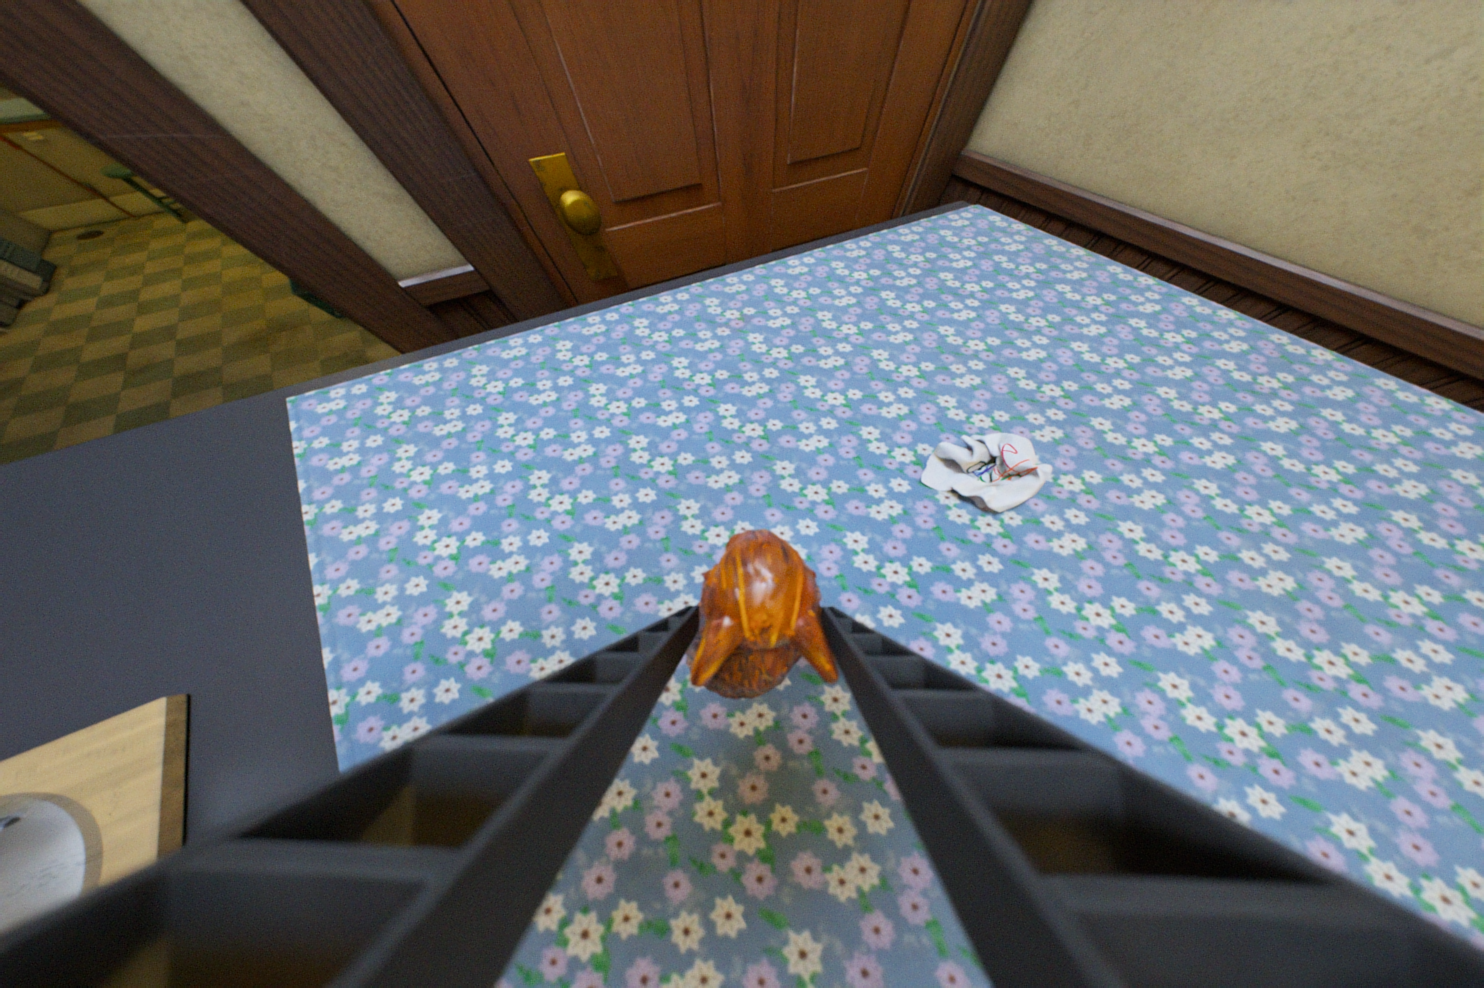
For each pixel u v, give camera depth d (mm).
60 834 168
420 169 352
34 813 172
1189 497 264
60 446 1440
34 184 2192
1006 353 345
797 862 171
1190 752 190
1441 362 375
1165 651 214
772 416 311
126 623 235
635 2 328
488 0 294
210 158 296
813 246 451
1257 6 347
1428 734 191
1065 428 298
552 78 349
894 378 331
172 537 265
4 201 2199
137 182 2337
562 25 322
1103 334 356
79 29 233
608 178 437
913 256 433
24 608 241
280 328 1797
